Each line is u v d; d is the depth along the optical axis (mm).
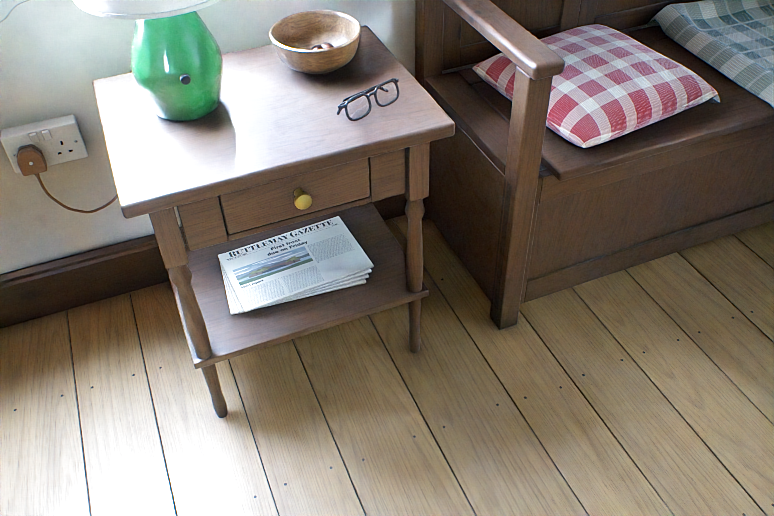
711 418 1521
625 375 1609
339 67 1340
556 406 1553
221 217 1215
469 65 1816
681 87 1498
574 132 1421
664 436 1492
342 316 1485
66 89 1470
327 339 1705
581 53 1551
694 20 1842
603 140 1434
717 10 1869
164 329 1740
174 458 1480
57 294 1755
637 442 1483
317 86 1337
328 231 1646
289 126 1240
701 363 1628
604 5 1807
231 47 1549
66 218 1656
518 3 1706
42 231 1653
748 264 1858
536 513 1375
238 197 1201
